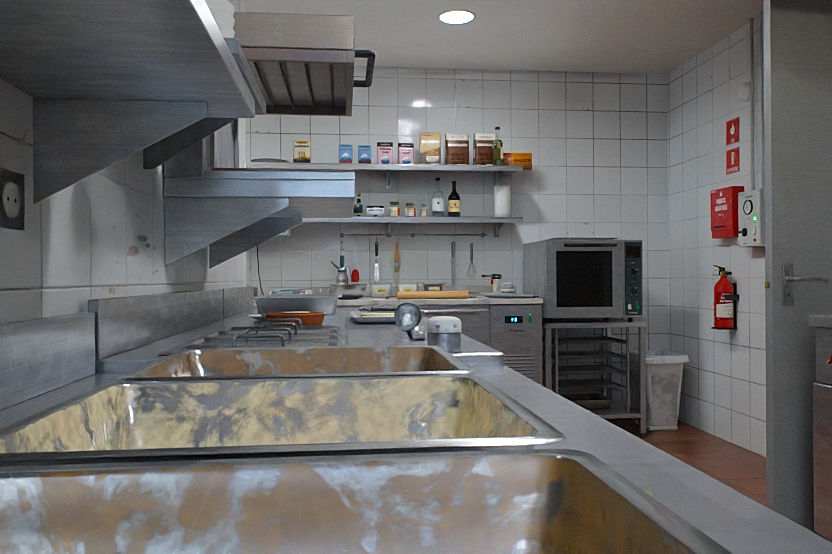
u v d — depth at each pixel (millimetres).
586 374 5165
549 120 5139
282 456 378
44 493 322
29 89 958
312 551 329
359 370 891
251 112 1102
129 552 320
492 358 1243
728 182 4413
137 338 1383
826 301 2562
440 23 4167
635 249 4552
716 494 497
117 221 1391
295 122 4937
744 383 4248
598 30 4300
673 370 4739
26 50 795
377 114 5001
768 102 2541
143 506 326
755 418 4137
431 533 336
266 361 882
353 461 341
